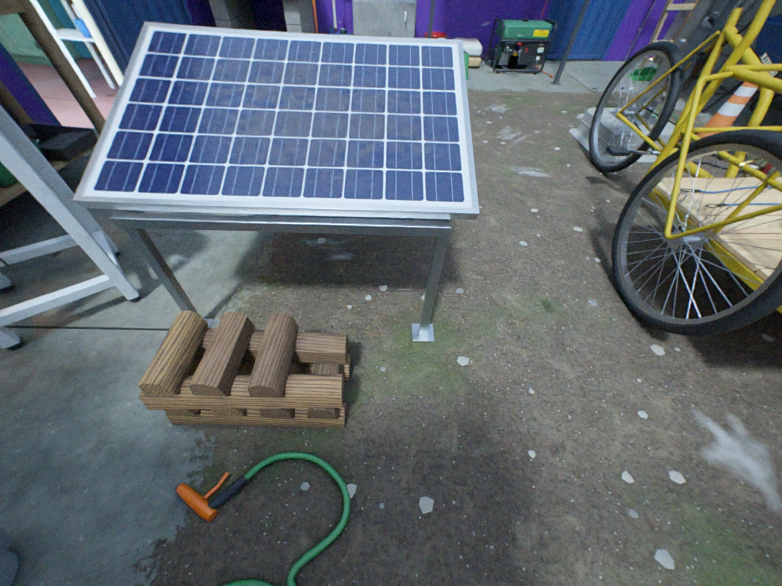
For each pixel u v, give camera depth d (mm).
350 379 1083
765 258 1009
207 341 938
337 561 763
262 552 771
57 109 2571
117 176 823
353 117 916
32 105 1904
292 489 859
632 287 1342
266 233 1606
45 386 1036
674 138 1241
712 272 1509
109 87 2987
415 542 792
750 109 3032
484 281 1422
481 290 1384
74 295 1130
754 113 1319
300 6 3295
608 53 4301
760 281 969
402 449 937
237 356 875
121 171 829
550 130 2660
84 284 1146
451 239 1618
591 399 1061
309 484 868
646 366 1153
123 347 1139
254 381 783
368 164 858
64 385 1039
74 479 866
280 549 775
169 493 846
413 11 3536
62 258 1437
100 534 790
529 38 3626
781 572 794
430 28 3238
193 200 802
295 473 885
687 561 794
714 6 3639
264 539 787
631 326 1276
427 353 1162
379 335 1209
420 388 1069
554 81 3588
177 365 831
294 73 972
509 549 789
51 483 860
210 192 814
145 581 736
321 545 768
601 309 1332
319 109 924
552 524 827
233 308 1274
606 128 2296
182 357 851
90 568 751
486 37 4164
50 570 750
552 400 1054
